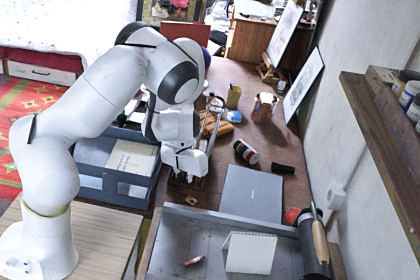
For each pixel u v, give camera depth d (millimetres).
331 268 1069
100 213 1245
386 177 662
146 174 1457
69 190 808
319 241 1073
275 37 2513
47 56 3538
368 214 1159
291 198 1633
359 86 929
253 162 1785
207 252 1179
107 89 809
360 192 1240
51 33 3542
